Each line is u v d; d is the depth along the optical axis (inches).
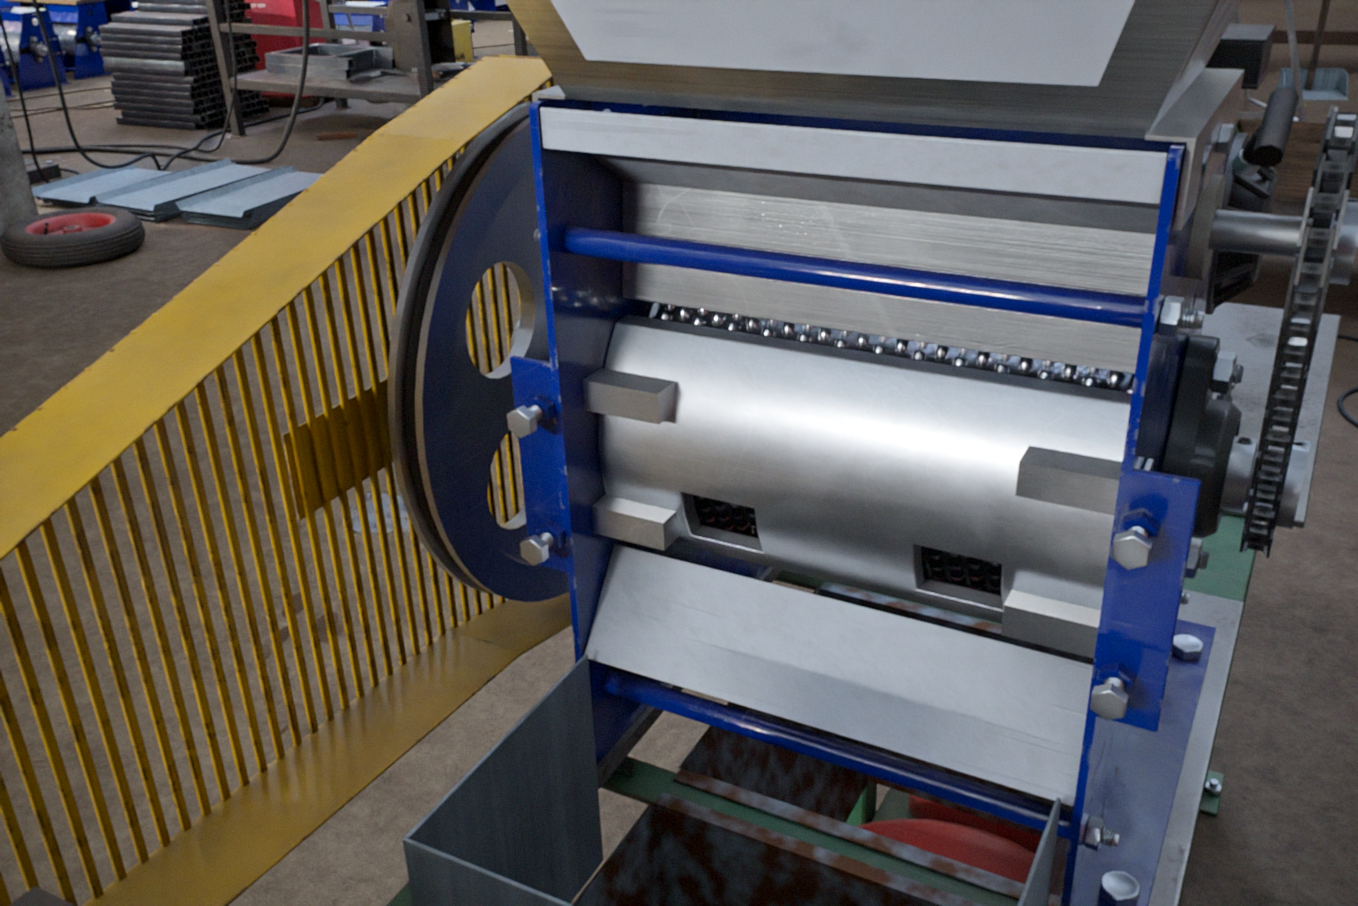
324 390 24.21
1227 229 19.59
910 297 19.48
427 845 21.44
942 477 21.38
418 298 24.19
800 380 22.51
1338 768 62.74
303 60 187.12
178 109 212.85
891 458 21.76
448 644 28.95
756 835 28.62
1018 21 16.31
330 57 201.32
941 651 22.88
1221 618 31.67
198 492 21.90
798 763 35.95
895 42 17.32
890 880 27.30
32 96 244.43
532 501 24.52
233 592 80.58
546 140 20.98
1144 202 16.87
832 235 21.93
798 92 18.68
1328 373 45.24
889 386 21.81
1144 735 27.46
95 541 87.17
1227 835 58.81
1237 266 40.57
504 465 95.77
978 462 21.06
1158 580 18.92
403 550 27.36
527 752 23.91
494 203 25.02
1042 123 17.30
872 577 23.28
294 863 58.96
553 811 25.31
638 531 24.58
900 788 39.36
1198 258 19.51
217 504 91.51
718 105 19.53
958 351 22.28
